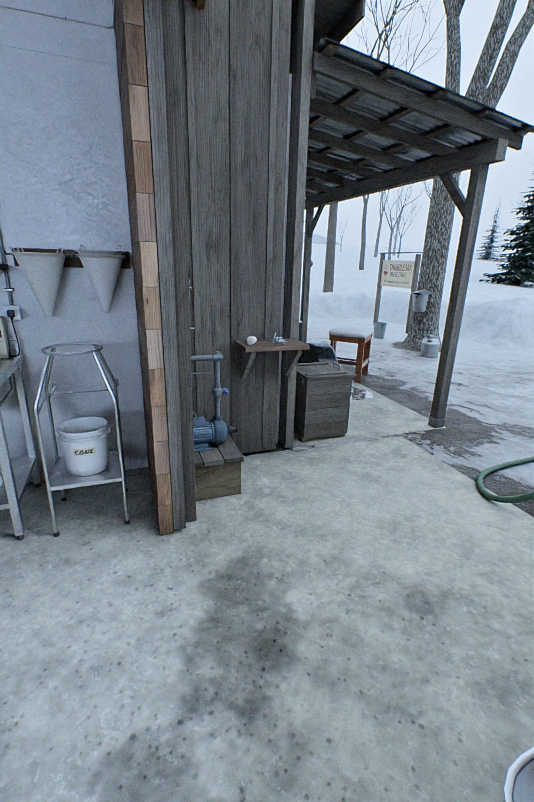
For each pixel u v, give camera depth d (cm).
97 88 223.3
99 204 240.5
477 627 175.1
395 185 414.6
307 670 154.5
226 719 137.2
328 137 374.9
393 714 140.1
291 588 193.2
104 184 238.2
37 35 208.5
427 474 303.1
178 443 213.6
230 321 286.6
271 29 240.1
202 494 261.0
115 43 219.9
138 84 160.3
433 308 746.6
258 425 320.1
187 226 258.1
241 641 165.5
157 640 164.9
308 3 241.9
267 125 255.4
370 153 392.5
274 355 306.0
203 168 250.9
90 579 195.2
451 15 664.4
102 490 270.2
